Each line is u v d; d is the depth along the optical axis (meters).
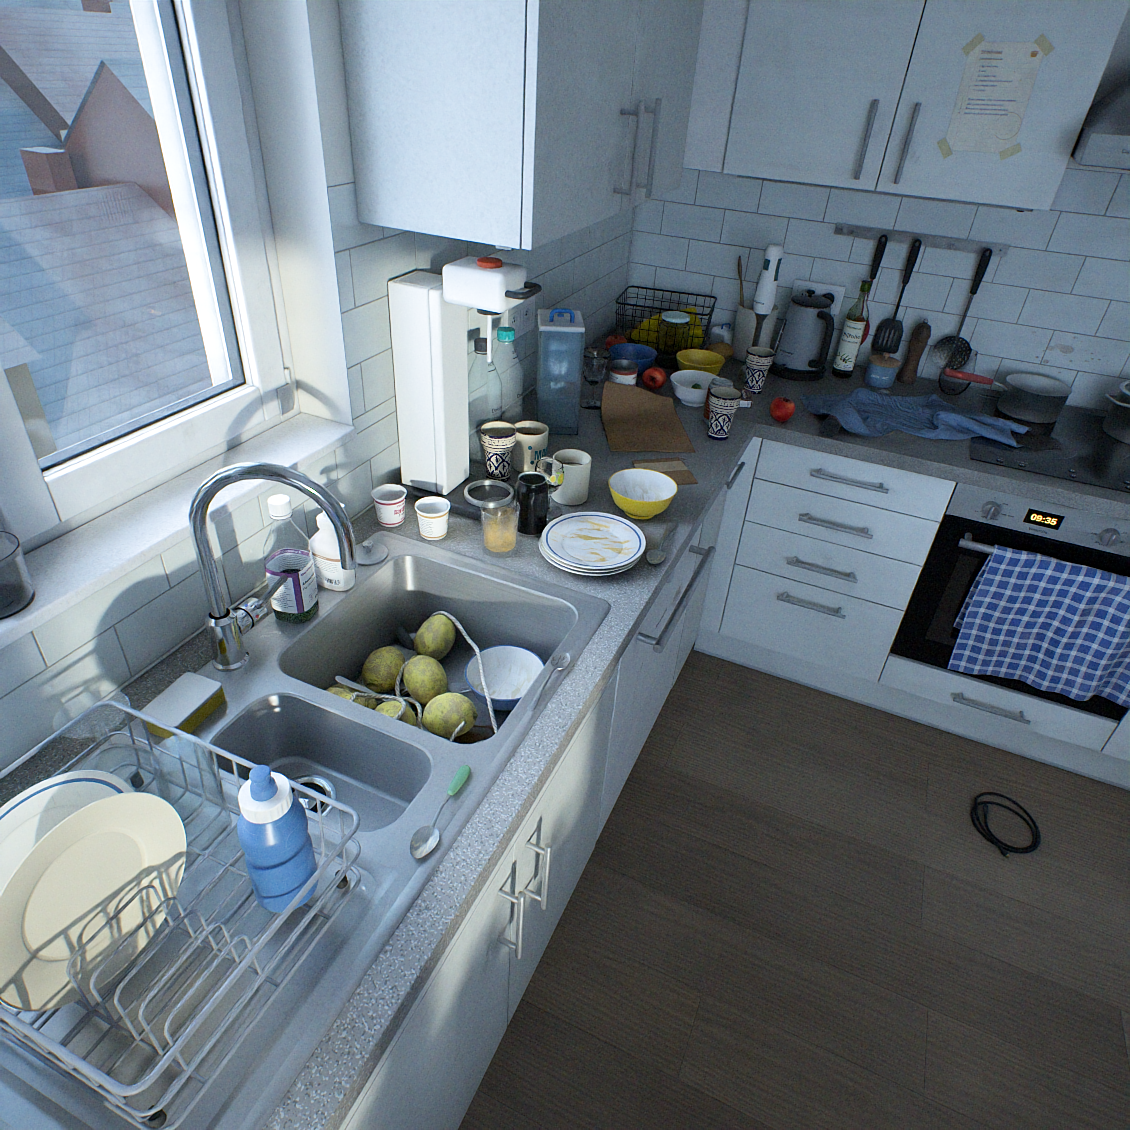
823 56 1.846
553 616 1.385
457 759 1.052
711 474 1.797
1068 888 1.987
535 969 1.737
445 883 0.902
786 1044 1.637
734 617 2.463
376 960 0.824
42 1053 0.672
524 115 1.123
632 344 2.340
